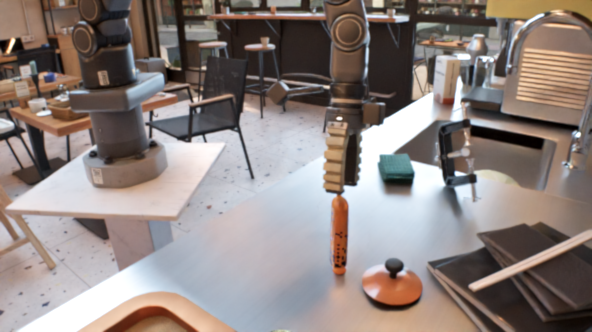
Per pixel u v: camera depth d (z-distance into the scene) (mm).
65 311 449
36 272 1883
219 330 266
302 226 621
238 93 2647
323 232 604
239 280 504
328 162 461
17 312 1619
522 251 462
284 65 4810
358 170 512
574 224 597
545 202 667
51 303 1681
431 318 434
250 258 547
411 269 516
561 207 649
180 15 5641
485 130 1071
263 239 590
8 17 4795
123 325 277
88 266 1936
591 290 389
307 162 3118
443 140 732
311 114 4352
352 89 452
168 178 763
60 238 2170
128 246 817
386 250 557
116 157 732
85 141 3716
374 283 473
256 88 5204
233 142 3577
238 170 3004
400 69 3925
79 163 844
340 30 437
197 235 602
